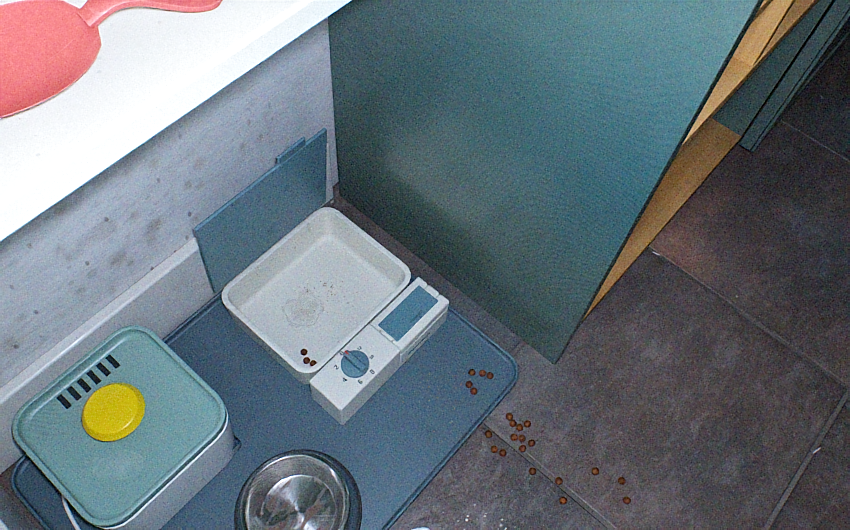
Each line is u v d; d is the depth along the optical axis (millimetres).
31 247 667
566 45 564
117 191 709
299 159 816
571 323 833
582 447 881
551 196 703
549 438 884
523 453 874
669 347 954
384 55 740
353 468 848
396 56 727
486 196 781
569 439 885
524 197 735
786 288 1010
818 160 1130
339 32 768
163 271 830
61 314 758
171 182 764
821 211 1081
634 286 997
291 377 899
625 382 926
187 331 921
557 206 707
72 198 669
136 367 778
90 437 738
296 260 971
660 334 963
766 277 1017
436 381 908
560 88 599
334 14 753
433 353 926
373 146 879
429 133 777
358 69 790
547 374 925
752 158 1124
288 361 846
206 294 929
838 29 833
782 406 922
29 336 740
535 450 875
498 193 762
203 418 755
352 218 1024
